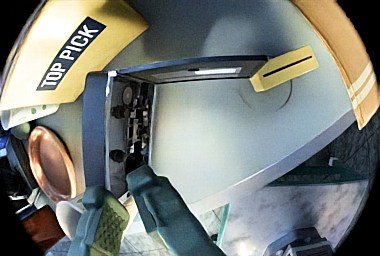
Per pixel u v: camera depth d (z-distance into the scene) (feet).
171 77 0.501
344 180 1.202
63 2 0.239
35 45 0.278
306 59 0.420
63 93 0.591
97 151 0.396
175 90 0.641
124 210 0.311
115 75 0.363
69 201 0.411
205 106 0.631
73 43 0.401
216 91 0.616
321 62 0.514
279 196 1.271
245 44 0.569
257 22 0.543
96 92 0.378
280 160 0.607
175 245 0.178
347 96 0.506
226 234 1.414
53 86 0.495
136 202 0.255
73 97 0.684
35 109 0.578
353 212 1.116
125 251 3.273
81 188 0.820
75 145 0.777
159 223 0.209
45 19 0.238
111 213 0.276
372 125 1.847
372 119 1.833
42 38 0.282
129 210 0.562
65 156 0.712
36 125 0.842
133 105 0.597
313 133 0.566
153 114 0.627
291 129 0.584
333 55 0.486
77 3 0.277
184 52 0.613
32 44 0.266
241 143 0.627
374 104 0.445
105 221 0.249
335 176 2.167
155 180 0.278
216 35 0.582
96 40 0.474
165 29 0.611
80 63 0.519
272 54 0.555
